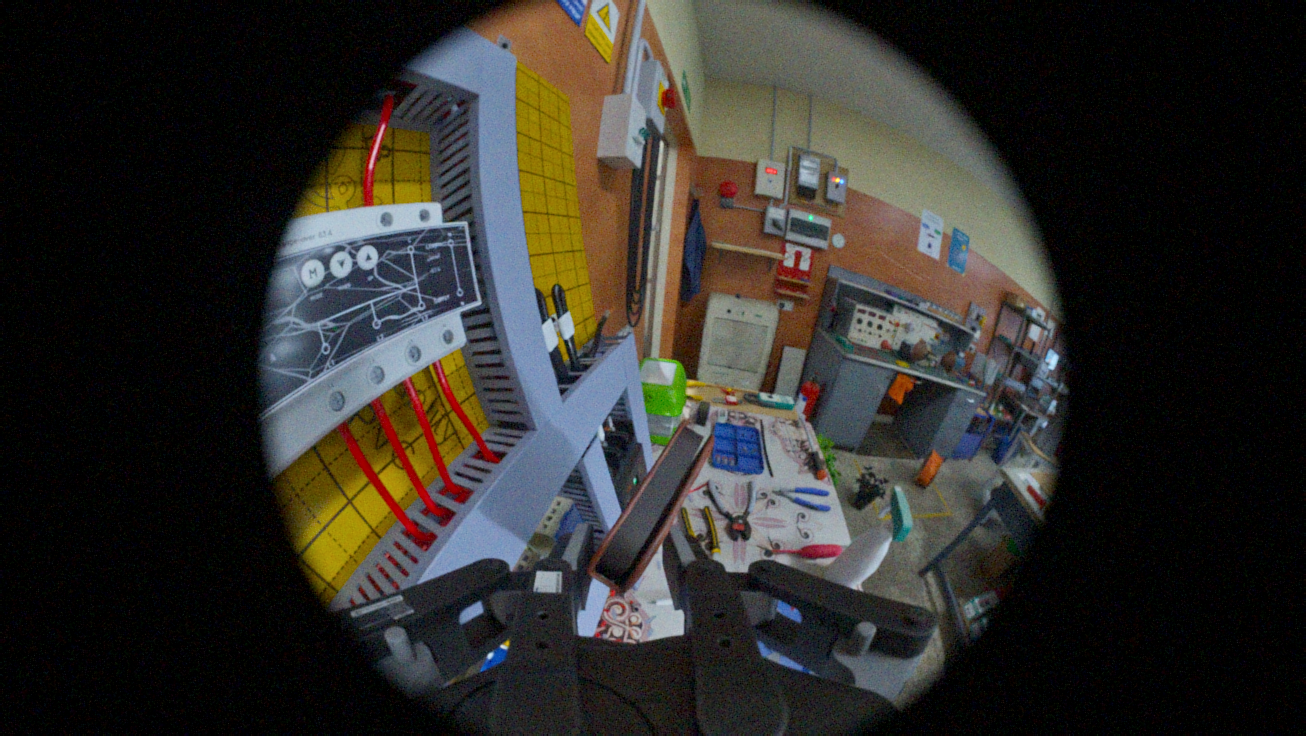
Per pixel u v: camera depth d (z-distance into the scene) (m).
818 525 0.561
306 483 0.053
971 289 1.533
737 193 1.841
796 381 2.353
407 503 0.120
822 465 0.718
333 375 0.056
